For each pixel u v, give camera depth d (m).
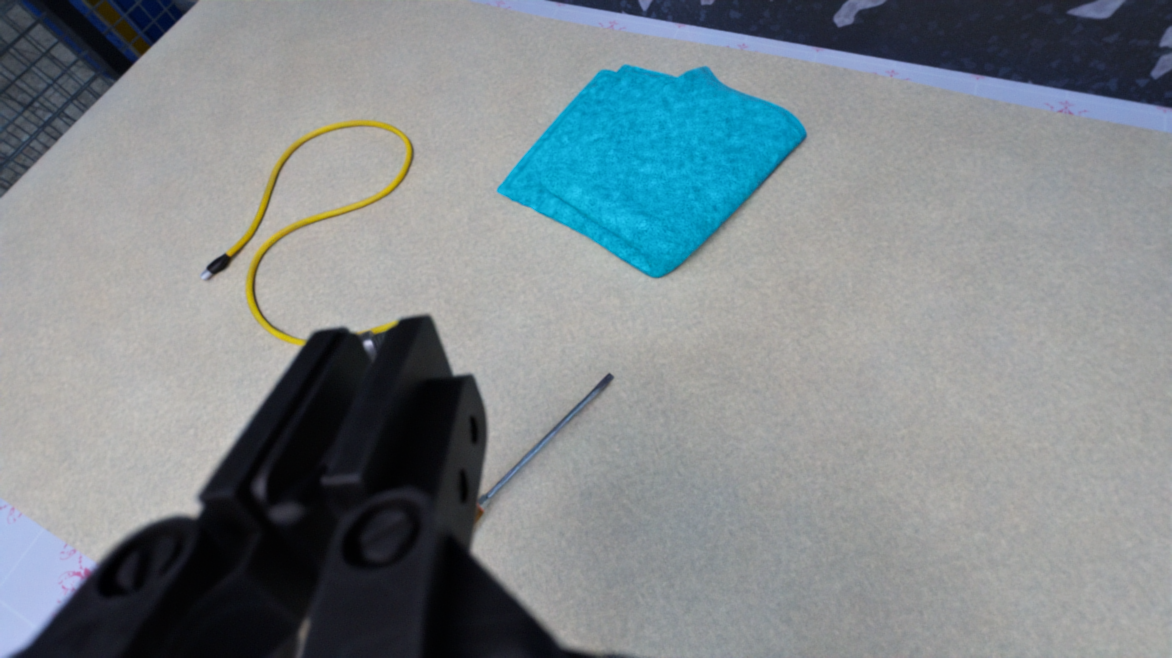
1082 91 0.525
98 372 0.519
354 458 0.064
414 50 0.672
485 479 0.430
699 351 0.455
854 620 0.359
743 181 0.493
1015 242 0.463
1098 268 0.444
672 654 0.363
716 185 0.490
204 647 0.062
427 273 0.523
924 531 0.377
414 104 0.629
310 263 0.546
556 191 0.504
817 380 0.432
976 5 0.497
